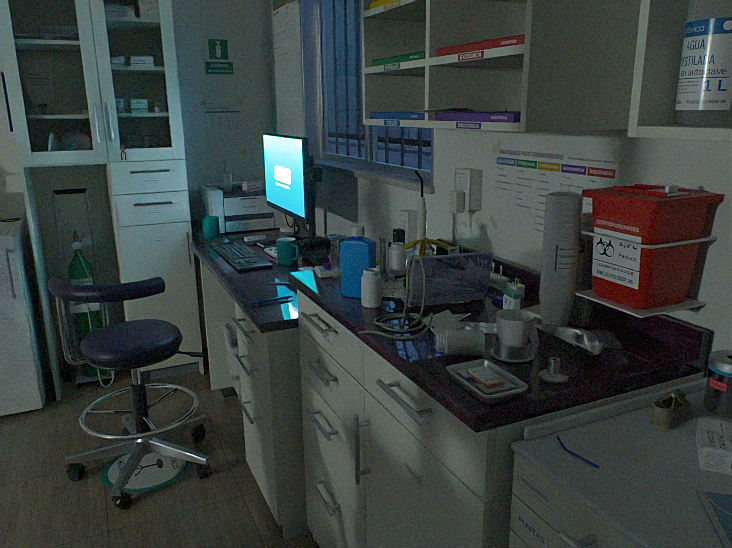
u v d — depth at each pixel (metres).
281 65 3.177
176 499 2.172
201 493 2.204
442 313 1.269
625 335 1.214
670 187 1.040
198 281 3.446
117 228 2.835
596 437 0.937
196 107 3.250
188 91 3.215
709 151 1.068
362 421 1.390
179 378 3.150
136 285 2.043
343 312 1.370
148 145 3.085
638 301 1.067
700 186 1.092
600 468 0.857
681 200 1.010
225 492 2.208
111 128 2.691
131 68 2.744
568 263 1.168
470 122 1.228
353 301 1.447
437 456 1.080
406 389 1.161
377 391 1.290
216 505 2.136
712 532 0.727
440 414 1.051
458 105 1.401
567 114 1.112
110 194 2.827
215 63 3.235
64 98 2.964
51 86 2.855
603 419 0.991
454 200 1.694
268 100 3.401
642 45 0.839
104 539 1.973
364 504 1.443
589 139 1.317
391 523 1.307
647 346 1.158
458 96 1.396
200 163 3.328
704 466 0.847
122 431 2.539
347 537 1.587
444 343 1.105
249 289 2.076
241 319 2.000
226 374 3.027
